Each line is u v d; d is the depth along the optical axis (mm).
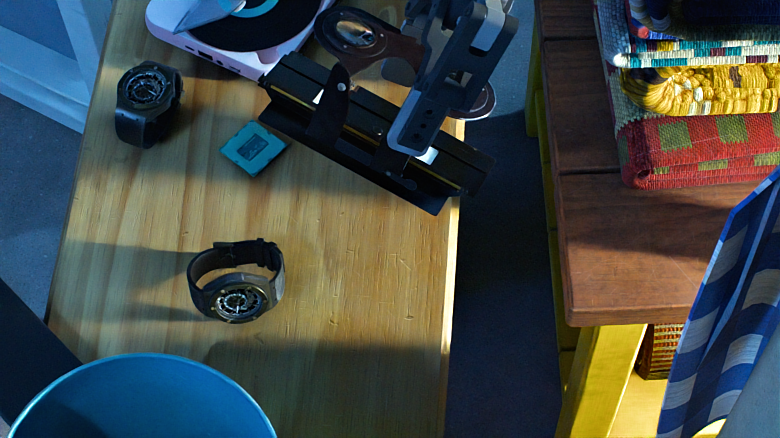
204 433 950
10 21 1662
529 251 1695
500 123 1784
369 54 781
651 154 1097
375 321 1040
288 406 1009
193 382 916
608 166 1148
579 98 1179
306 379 1019
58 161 1769
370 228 1078
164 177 1103
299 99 813
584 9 1224
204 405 932
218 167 1106
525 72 1821
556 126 1166
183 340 1035
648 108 1090
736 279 836
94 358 1029
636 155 1100
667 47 988
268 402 1010
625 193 1134
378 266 1062
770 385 682
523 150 1764
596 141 1159
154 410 945
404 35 803
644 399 1483
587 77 1189
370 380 1017
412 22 803
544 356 1629
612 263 1104
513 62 1829
